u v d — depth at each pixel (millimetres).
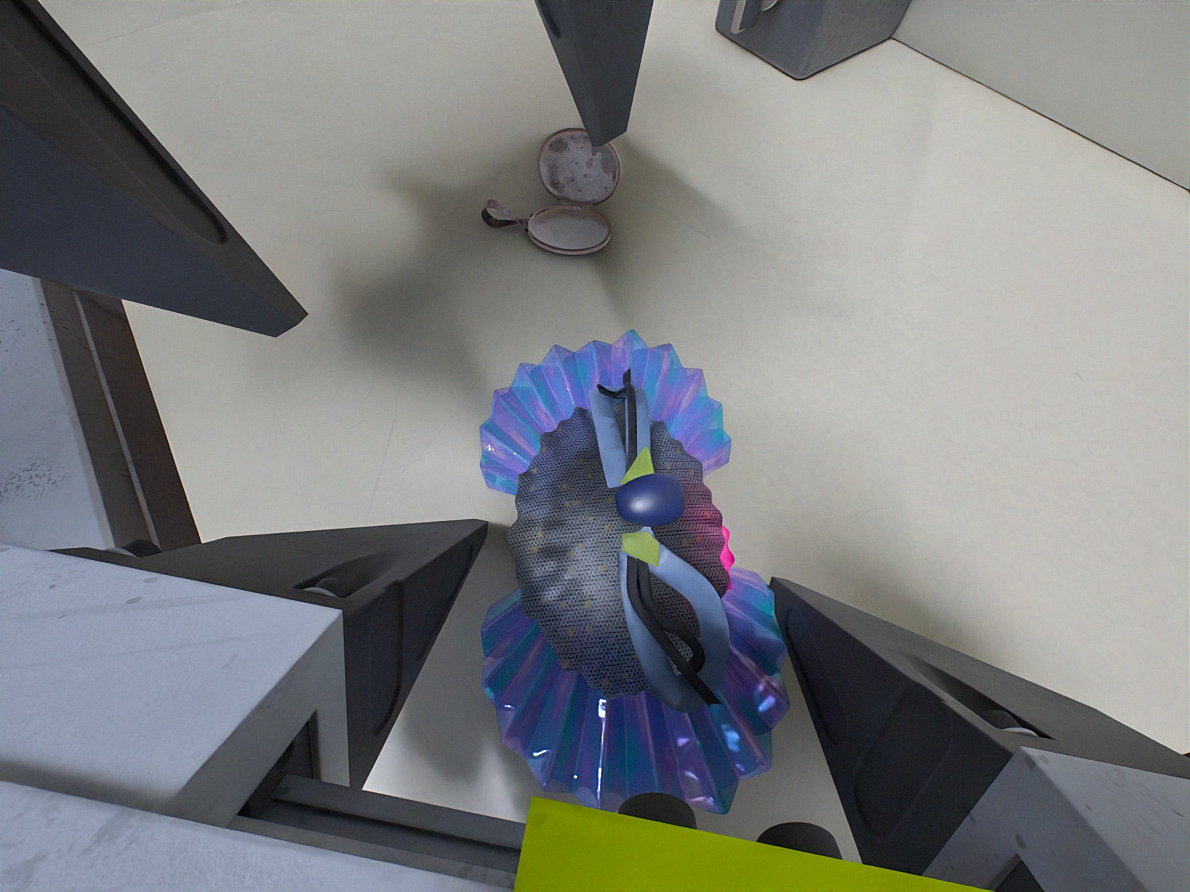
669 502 90
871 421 139
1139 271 167
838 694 78
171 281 50
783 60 220
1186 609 115
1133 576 119
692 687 87
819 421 138
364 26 244
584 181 171
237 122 205
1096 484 130
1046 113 208
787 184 188
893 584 117
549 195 184
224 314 55
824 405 141
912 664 70
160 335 152
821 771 100
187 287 51
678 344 151
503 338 152
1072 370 147
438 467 131
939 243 173
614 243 172
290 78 221
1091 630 113
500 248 170
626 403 116
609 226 171
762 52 226
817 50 209
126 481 146
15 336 157
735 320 156
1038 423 139
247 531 123
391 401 141
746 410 140
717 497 128
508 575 118
